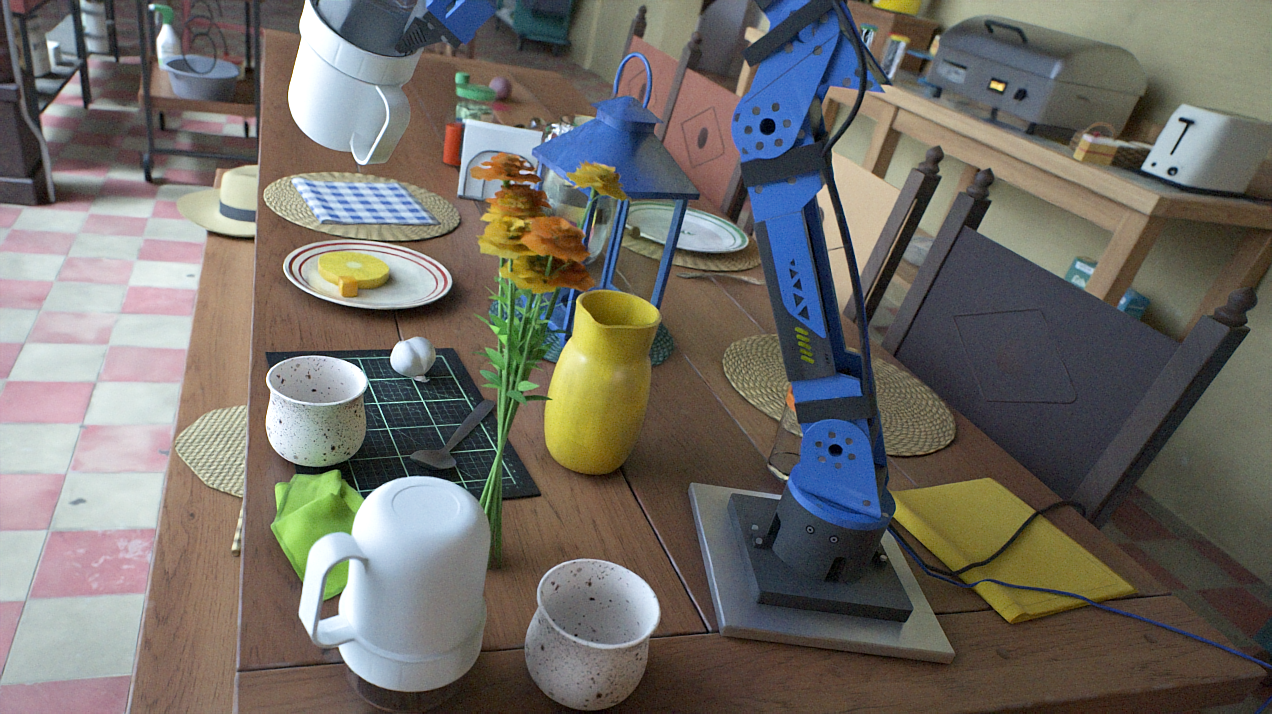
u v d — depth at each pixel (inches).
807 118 23.80
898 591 29.73
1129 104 102.22
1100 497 42.49
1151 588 34.86
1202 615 87.20
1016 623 31.27
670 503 33.65
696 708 25.06
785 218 25.04
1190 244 102.41
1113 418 42.33
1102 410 42.87
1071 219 117.70
